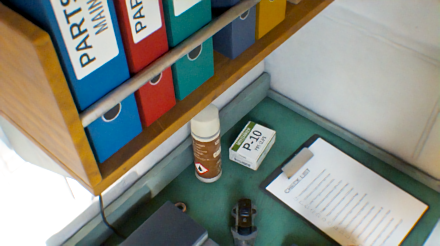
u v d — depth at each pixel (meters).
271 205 1.064
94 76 0.454
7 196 0.766
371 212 1.040
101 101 0.466
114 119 0.509
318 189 1.084
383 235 1.002
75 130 0.441
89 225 0.963
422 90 0.964
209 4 0.541
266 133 1.156
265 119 1.242
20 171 0.757
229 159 1.156
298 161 1.127
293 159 1.128
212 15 0.615
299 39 1.116
